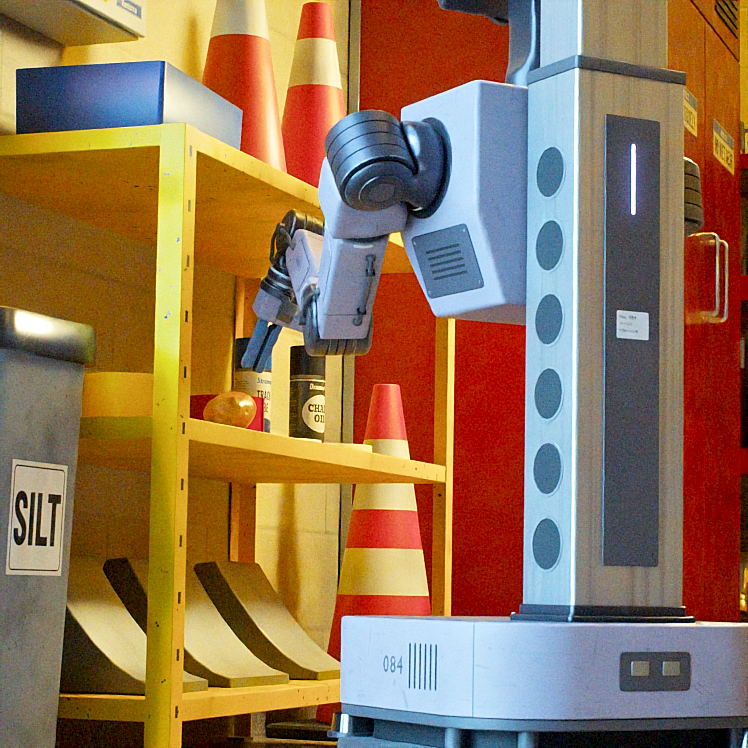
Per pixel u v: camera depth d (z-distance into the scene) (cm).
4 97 331.9
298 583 442.5
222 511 407.2
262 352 320.4
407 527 421.3
